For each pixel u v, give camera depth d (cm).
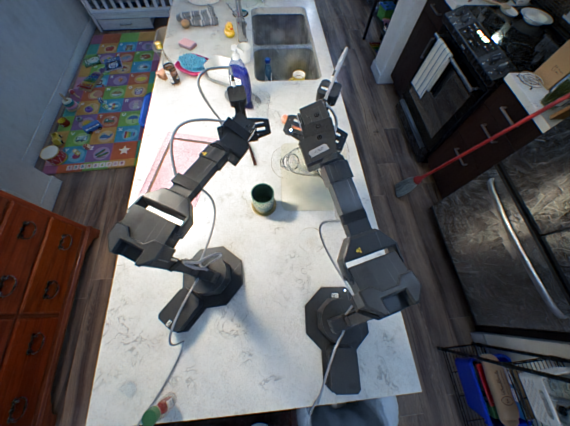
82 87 233.7
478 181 137.1
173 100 107.4
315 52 127.3
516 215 116.3
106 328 67.8
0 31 176.7
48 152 191.5
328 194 88.3
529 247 111.2
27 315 118.9
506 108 128.9
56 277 136.3
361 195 88.7
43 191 176.2
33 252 123.8
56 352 132.3
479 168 149.0
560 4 141.4
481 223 136.7
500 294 127.7
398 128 226.3
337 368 60.6
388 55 227.7
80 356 141.3
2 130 175.2
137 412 59.9
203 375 63.7
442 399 136.9
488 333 143.3
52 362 129.7
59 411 129.7
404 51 216.8
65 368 138.5
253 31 152.8
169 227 34.5
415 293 31.7
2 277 107.7
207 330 68.4
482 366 121.8
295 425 69.7
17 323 113.1
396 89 248.5
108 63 254.2
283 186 89.3
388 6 243.0
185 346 66.5
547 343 108.3
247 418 84.7
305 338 68.2
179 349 66.1
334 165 37.0
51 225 135.5
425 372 142.5
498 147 135.4
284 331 68.8
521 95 118.7
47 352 126.9
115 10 263.8
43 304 127.0
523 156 111.2
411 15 192.2
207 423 83.8
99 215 180.6
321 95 46.1
